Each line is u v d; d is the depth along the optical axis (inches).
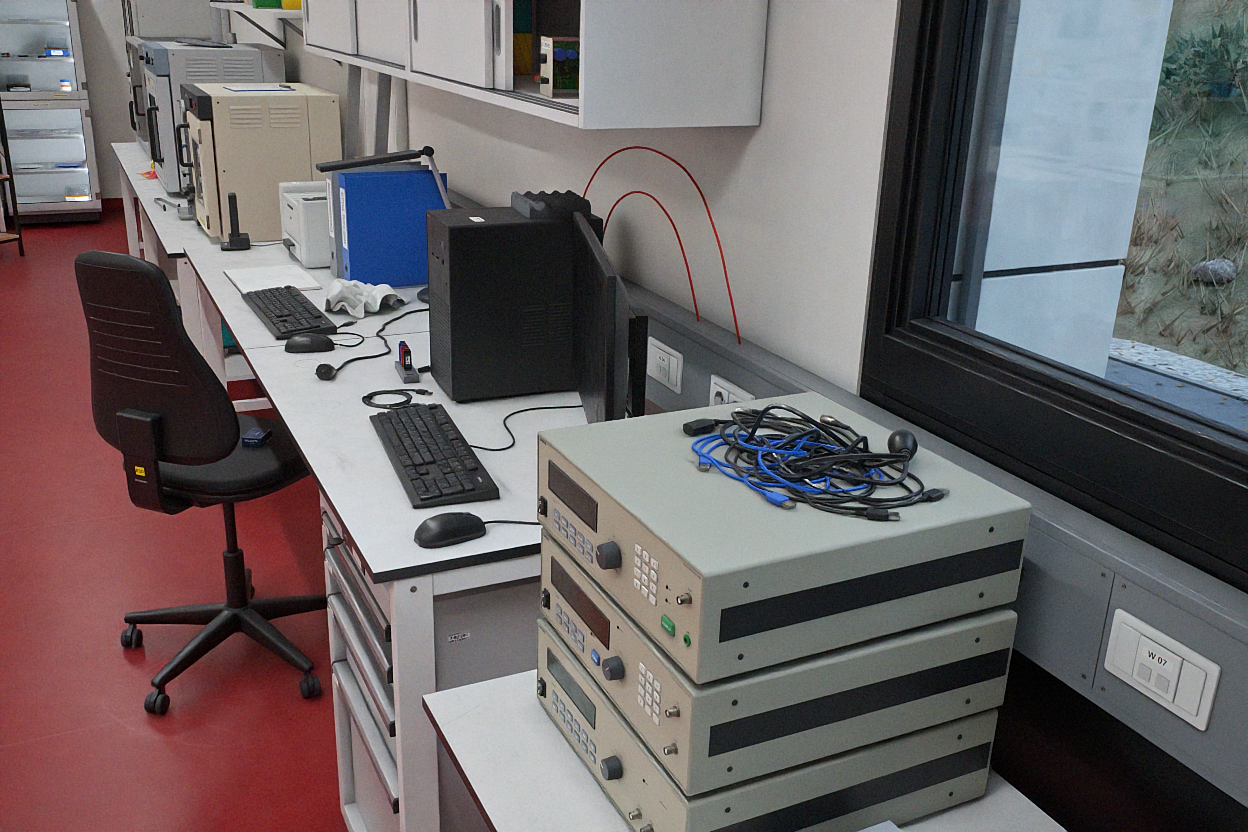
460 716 63.93
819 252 74.16
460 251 89.64
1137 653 51.22
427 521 70.51
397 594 68.08
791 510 51.34
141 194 213.35
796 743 50.78
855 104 69.00
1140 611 51.17
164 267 238.08
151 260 233.18
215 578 138.67
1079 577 54.13
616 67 72.36
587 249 76.20
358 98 169.32
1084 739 60.03
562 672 60.92
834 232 72.46
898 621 51.37
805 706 50.23
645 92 73.77
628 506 51.21
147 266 97.74
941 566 51.44
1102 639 53.34
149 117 205.00
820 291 74.60
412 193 126.37
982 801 58.50
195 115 168.20
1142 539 54.19
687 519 50.13
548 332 94.81
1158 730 51.10
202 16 277.37
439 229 91.47
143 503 107.48
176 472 109.78
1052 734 62.07
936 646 52.65
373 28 118.11
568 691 60.48
